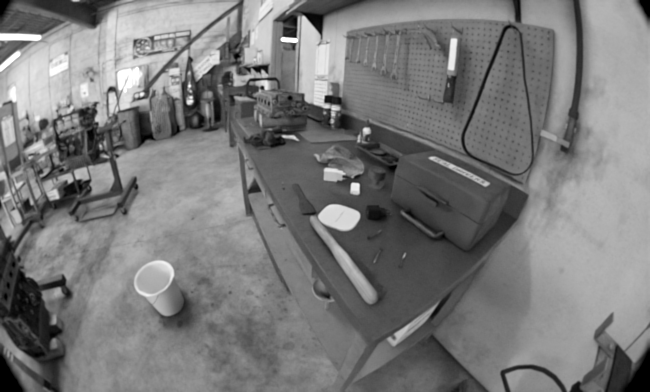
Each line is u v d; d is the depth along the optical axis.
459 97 0.726
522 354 0.510
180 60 4.949
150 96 3.936
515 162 0.577
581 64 0.260
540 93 0.436
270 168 0.844
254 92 3.613
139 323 0.891
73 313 0.681
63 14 1.227
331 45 1.456
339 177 0.768
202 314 1.088
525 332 0.527
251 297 1.267
